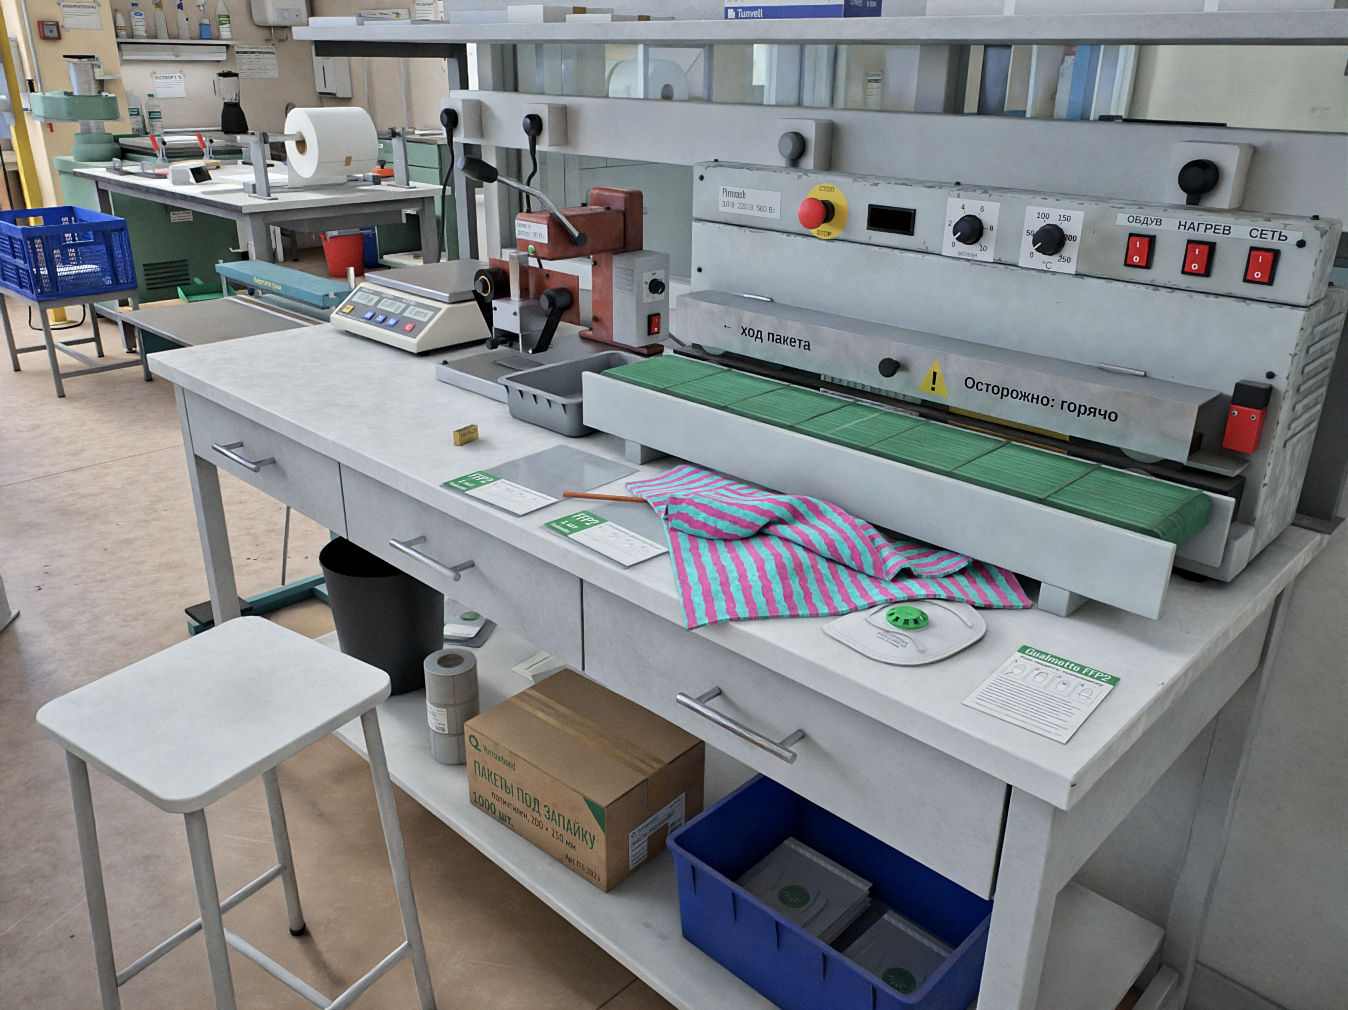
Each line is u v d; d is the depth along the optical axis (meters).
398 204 4.340
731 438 1.307
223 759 1.236
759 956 1.398
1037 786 0.845
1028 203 1.201
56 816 2.048
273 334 2.079
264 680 1.392
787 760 1.018
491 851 1.683
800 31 1.219
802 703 1.046
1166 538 0.993
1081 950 1.511
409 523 1.491
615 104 1.872
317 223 4.358
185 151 5.256
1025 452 1.180
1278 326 1.059
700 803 1.740
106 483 3.622
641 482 1.367
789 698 1.056
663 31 1.358
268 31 7.413
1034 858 0.902
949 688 0.937
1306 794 1.442
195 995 1.665
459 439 1.495
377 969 1.516
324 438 1.535
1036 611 1.070
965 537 1.112
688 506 1.213
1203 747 1.525
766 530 1.201
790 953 1.347
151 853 1.957
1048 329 1.225
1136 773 1.058
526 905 1.849
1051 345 1.227
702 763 1.712
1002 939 0.950
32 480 3.639
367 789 2.135
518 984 1.692
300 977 1.699
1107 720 0.894
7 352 5.164
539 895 1.612
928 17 1.109
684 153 1.792
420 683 2.103
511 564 1.339
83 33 6.098
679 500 1.225
